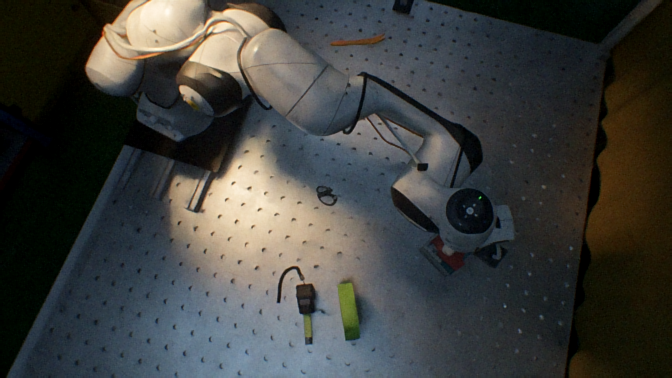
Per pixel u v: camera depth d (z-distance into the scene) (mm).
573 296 1079
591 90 1269
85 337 1047
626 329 867
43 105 1923
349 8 1356
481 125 1228
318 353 1036
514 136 1217
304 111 611
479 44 1314
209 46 645
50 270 1794
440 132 672
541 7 2218
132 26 731
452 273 1096
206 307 1070
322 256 1110
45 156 1955
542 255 1111
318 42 1316
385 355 1035
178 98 1019
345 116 622
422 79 1275
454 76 1278
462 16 1347
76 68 2090
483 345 1042
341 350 1038
